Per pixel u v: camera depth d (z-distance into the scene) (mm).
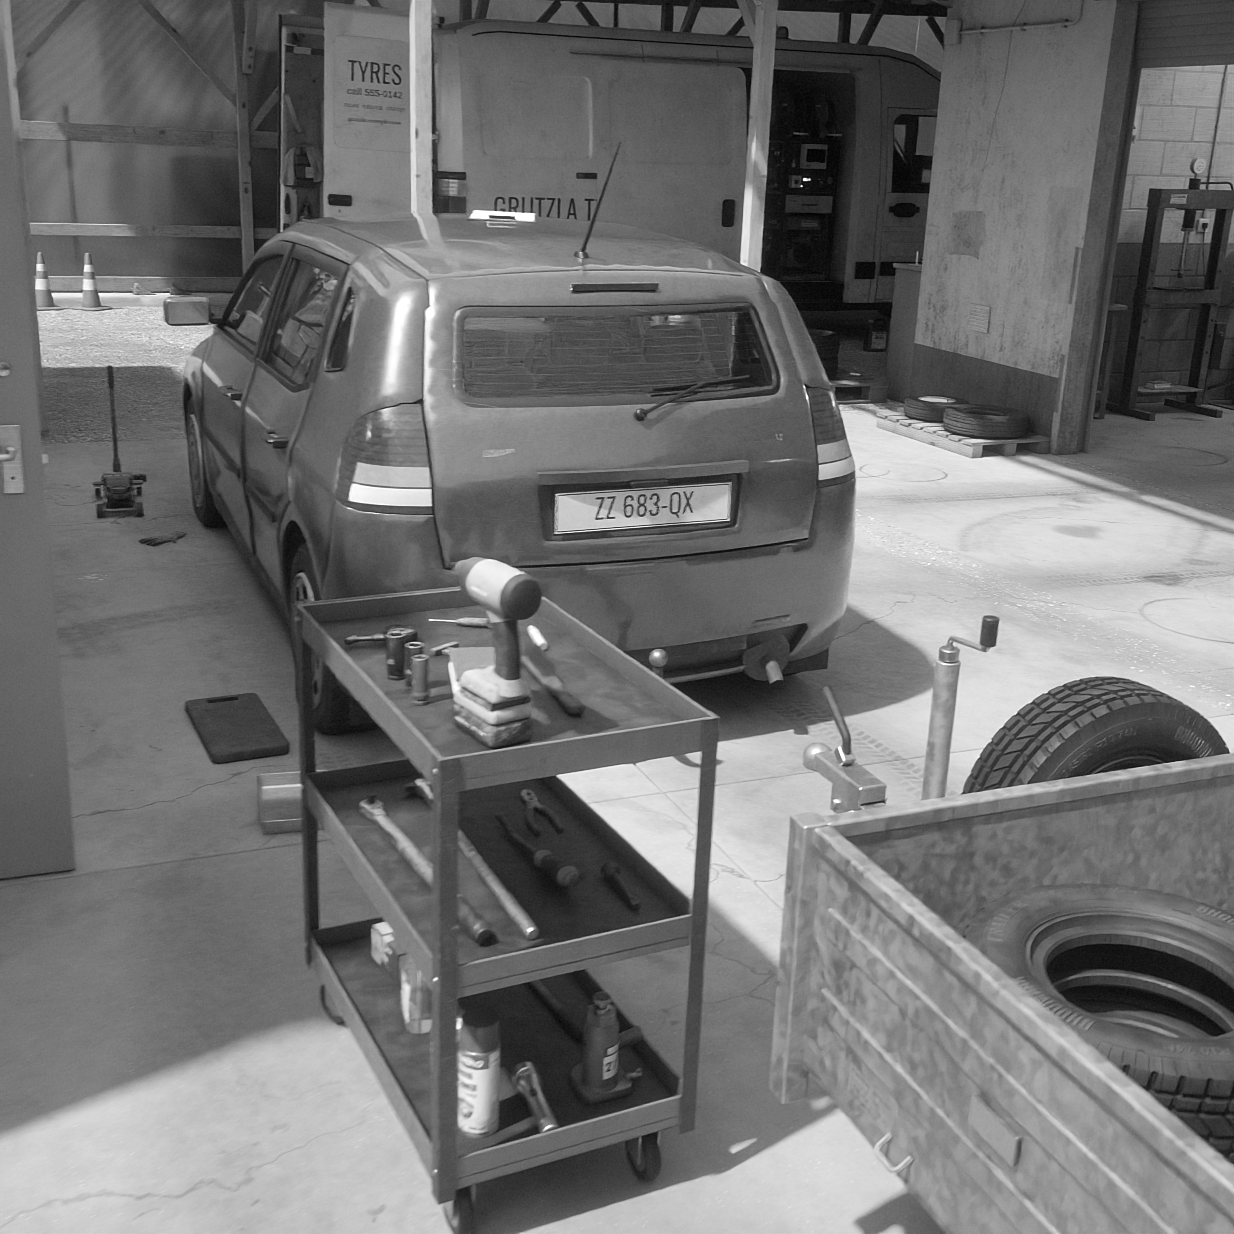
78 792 4023
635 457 4064
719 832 3932
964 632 5632
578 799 2836
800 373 4391
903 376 10530
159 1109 2757
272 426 4802
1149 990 2128
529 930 2391
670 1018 3096
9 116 3075
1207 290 10327
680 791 4168
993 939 2023
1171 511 7666
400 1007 2812
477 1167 2377
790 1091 2253
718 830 3943
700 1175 2635
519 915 2430
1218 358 10544
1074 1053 1626
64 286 14140
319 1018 3051
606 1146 2700
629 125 11870
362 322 4155
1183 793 2393
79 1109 2751
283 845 3775
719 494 4184
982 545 6875
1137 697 2384
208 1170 2603
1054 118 8737
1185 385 11045
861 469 8380
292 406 4635
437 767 2139
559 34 11687
